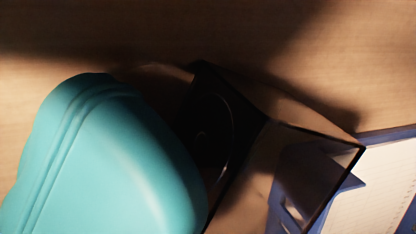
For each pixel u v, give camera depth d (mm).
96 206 142
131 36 175
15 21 150
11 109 169
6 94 164
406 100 309
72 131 141
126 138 136
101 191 140
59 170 148
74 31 163
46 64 165
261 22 203
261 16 201
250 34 204
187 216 136
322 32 227
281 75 231
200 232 155
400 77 288
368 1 230
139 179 132
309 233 242
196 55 196
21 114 172
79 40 166
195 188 145
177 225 133
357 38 243
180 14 180
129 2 167
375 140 314
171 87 200
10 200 168
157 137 143
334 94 264
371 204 368
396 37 260
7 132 174
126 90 154
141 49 181
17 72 161
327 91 259
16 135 177
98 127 138
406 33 263
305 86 246
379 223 403
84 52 170
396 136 326
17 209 164
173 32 183
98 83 146
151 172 133
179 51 191
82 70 174
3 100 165
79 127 141
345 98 272
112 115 140
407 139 333
